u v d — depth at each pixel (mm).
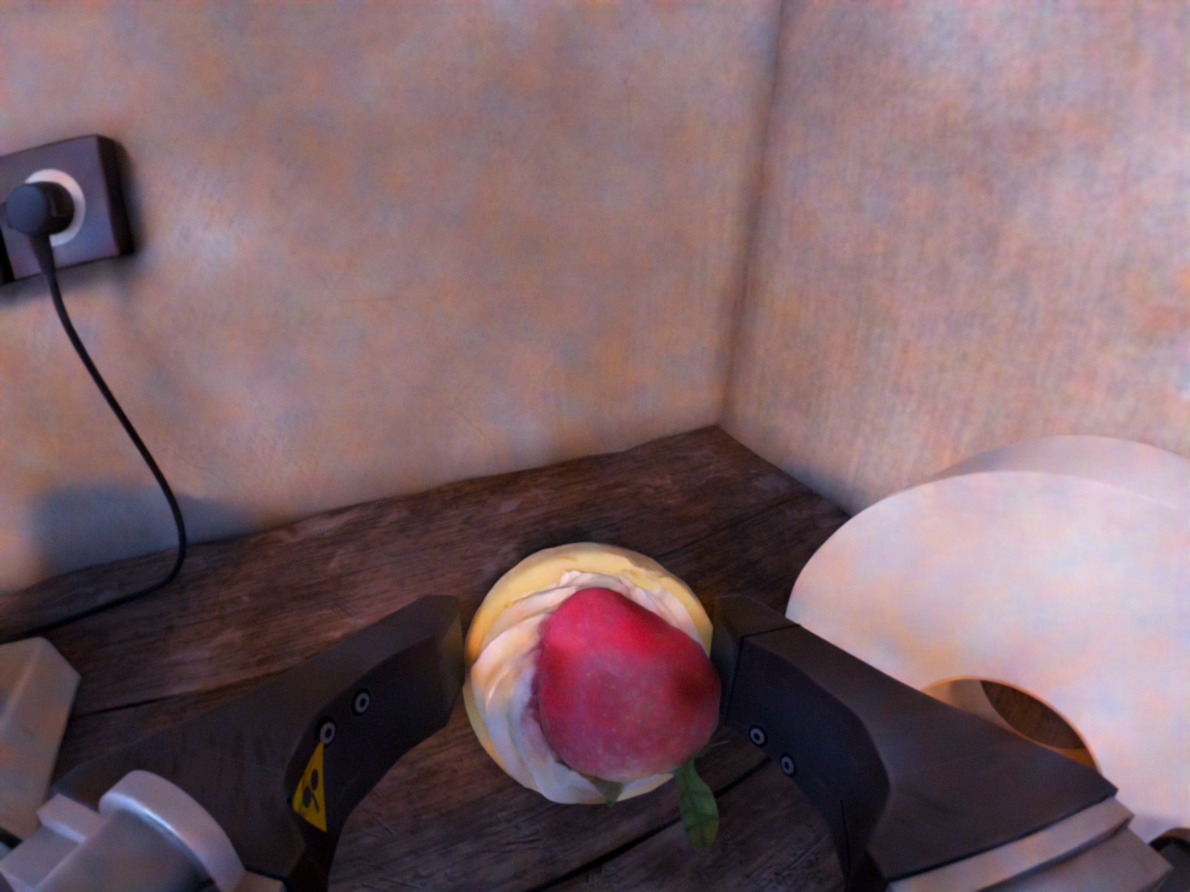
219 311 285
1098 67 161
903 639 150
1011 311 276
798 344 481
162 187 223
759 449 571
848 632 176
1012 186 246
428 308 371
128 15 154
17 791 115
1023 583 107
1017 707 239
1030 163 229
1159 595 70
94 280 223
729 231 478
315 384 352
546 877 173
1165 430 191
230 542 352
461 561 364
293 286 306
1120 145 170
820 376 464
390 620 95
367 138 279
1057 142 206
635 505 445
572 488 464
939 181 296
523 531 402
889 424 401
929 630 139
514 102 314
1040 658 101
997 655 115
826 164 385
